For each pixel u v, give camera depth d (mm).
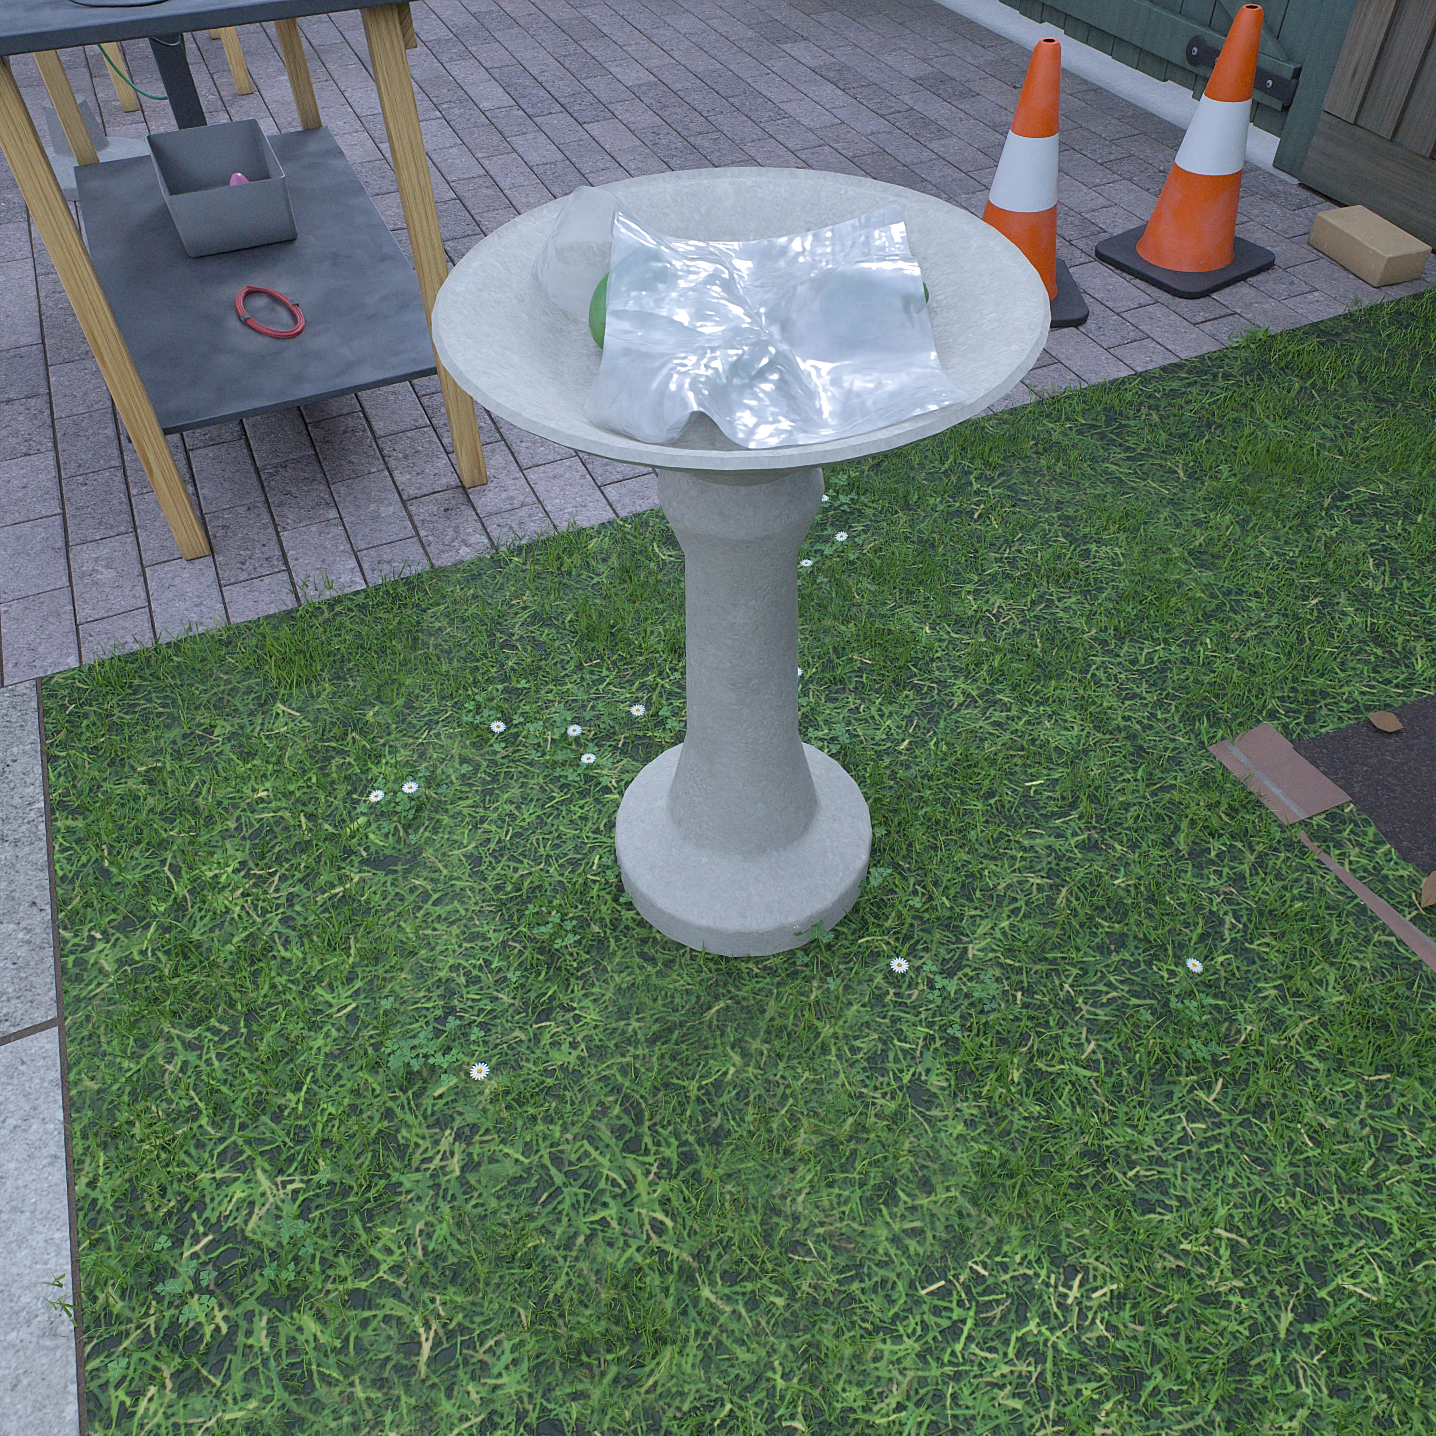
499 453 2022
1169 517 1854
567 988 1294
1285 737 1528
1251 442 1990
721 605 1083
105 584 1797
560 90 3214
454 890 1388
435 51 3449
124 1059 1249
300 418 2110
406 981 1305
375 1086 1220
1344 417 2035
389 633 1705
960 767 1481
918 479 1940
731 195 1069
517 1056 1240
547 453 2019
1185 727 1544
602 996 1287
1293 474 1909
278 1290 1086
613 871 1368
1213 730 1539
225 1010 1286
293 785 1507
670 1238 1109
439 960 1323
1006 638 1670
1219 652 1641
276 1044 1256
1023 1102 1193
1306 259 2440
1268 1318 1053
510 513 1902
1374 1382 1018
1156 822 1437
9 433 2092
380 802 1442
